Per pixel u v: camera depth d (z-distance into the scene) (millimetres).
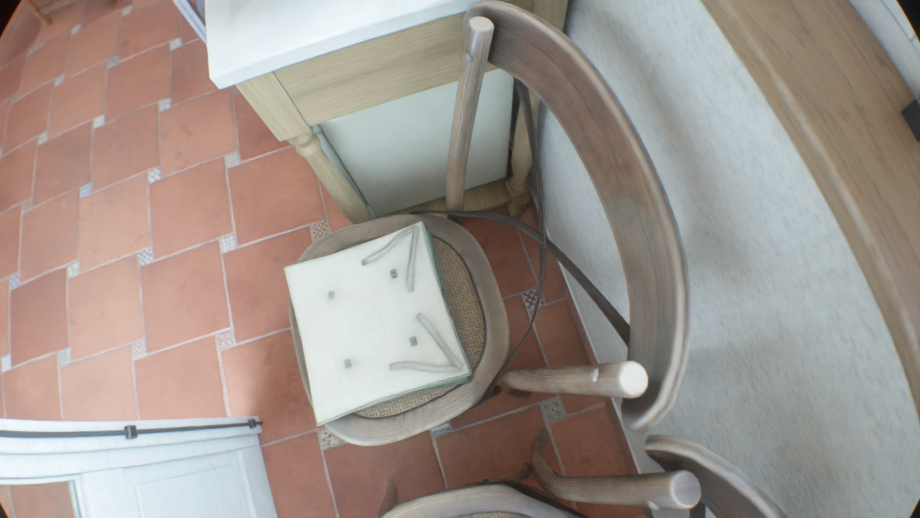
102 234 1471
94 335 1365
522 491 721
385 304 783
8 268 1469
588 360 1241
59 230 1493
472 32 520
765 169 385
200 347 1328
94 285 1417
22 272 1457
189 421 934
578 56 474
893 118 283
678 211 562
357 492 1182
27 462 527
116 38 1757
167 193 1496
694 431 701
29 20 1917
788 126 302
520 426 1204
